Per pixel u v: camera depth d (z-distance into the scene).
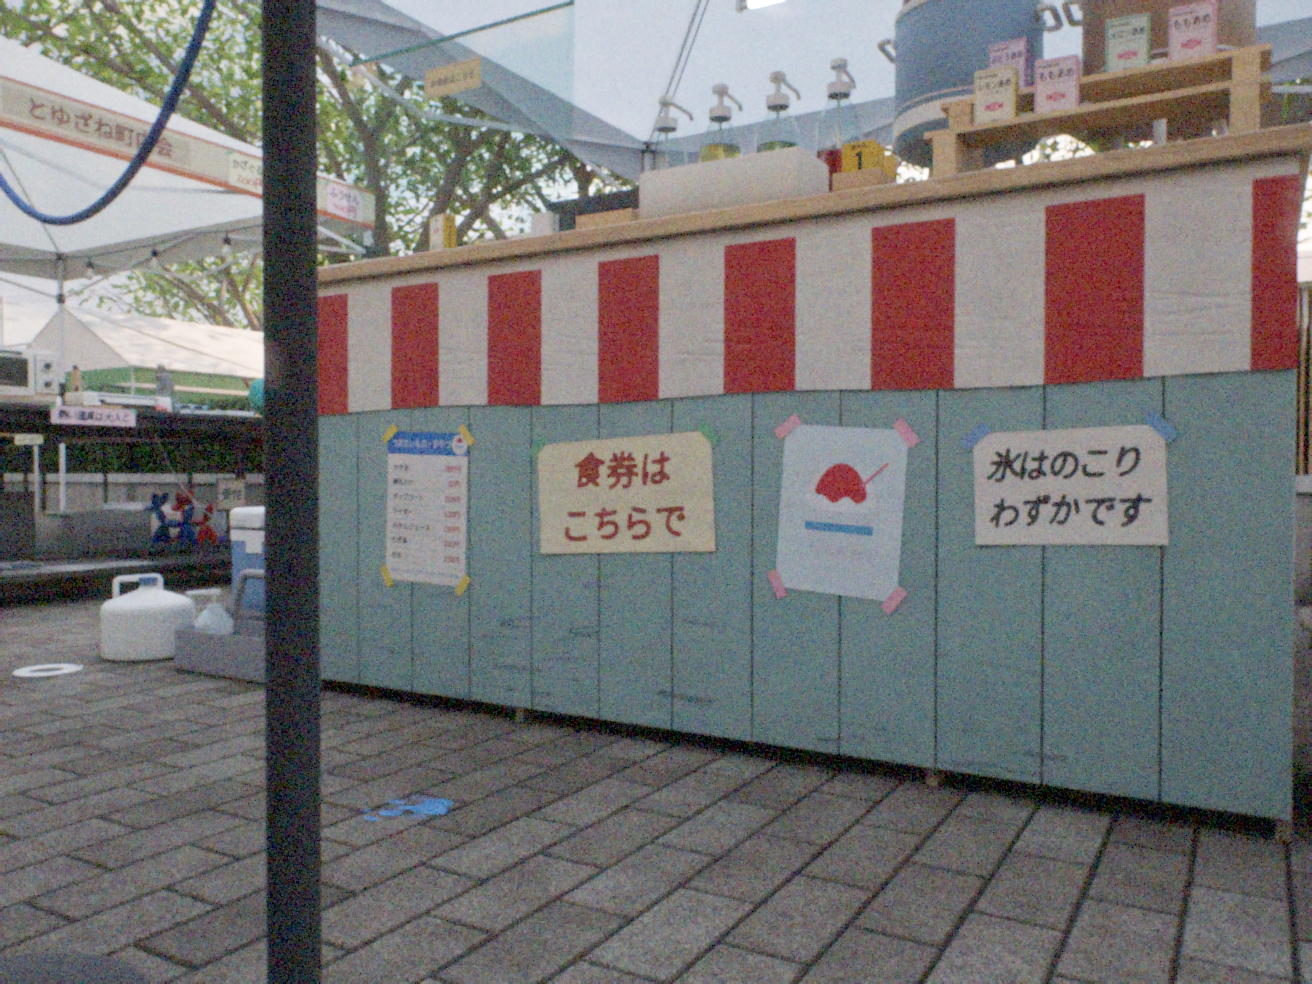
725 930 1.047
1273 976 0.954
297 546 0.610
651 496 1.748
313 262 0.617
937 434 1.507
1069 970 0.962
